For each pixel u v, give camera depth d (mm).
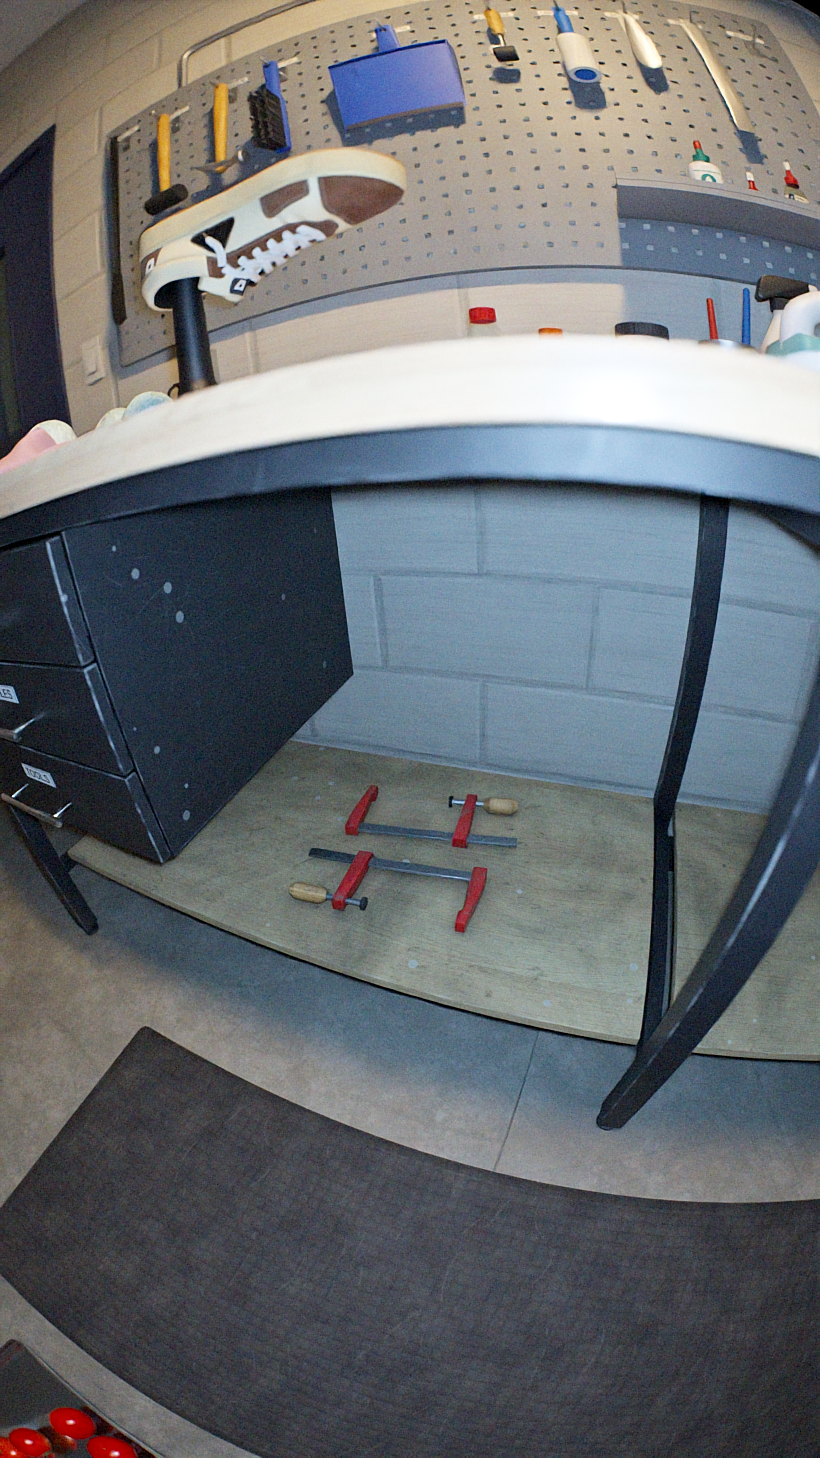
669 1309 309
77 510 385
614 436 217
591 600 823
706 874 739
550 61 262
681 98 230
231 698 691
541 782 1003
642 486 688
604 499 726
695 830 828
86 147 545
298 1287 432
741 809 883
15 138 504
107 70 357
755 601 692
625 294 528
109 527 460
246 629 698
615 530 744
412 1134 647
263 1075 751
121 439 275
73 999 876
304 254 641
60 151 551
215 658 649
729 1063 631
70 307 846
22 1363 207
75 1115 656
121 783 544
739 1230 378
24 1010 841
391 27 251
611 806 917
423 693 1062
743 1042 486
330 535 862
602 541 763
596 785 1004
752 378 140
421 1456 166
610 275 518
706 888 715
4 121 444
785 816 278
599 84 271
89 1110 666
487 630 934
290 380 221
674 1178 496
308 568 817
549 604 859
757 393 142
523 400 188
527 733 1011
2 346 2529
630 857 803
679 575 734
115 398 955
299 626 820
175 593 565
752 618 708
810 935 585
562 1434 165
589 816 903
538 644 906
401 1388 282
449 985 654
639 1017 561
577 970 642
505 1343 330
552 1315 356
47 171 588
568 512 762
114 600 486
